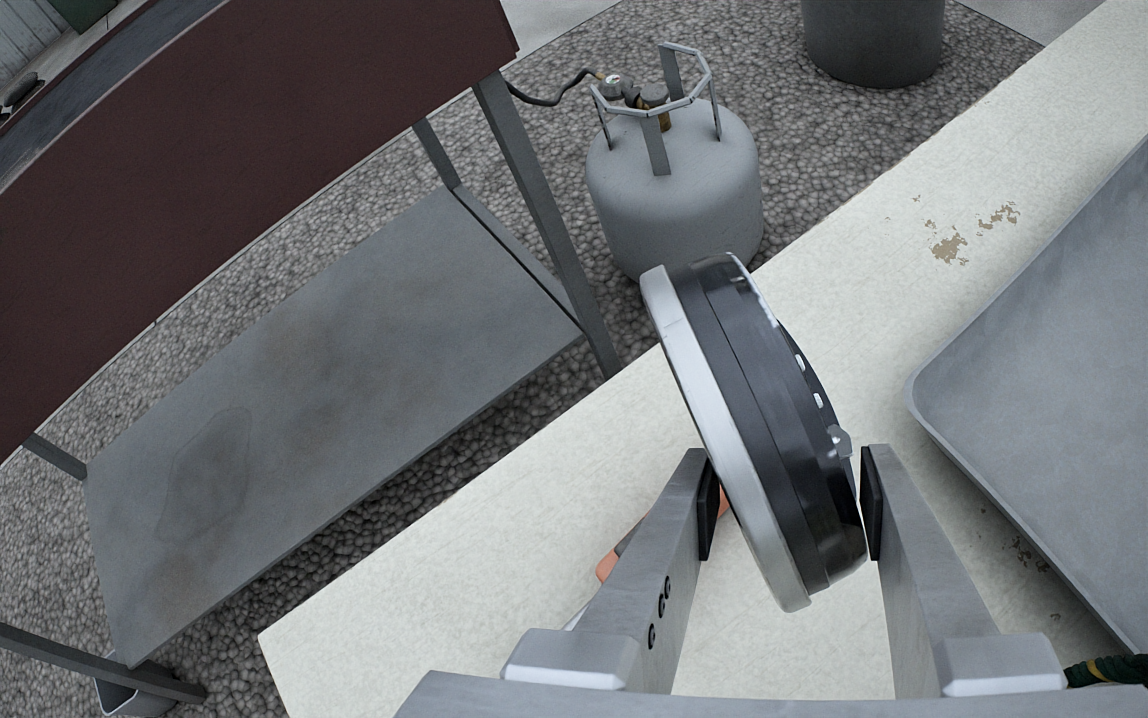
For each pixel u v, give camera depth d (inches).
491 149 70.63
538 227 36.86
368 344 50.18
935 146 17.71
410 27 23.96
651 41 71.99
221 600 43.78
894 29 51.95
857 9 51.71
